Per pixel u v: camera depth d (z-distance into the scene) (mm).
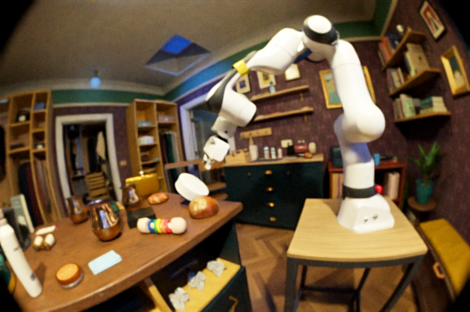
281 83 1861
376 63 1097
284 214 1676
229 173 2027
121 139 2490
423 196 558
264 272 1110
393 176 916
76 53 975
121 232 369
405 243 202
